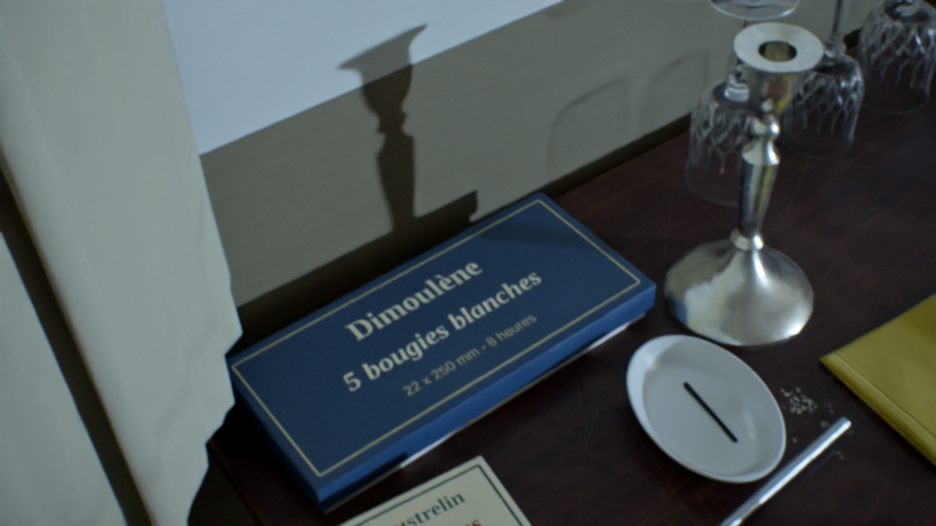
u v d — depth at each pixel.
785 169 0.922
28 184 0.434
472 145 0.852
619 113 0.932
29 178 0.433
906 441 0.728
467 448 0.740
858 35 1.076
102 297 0.511
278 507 0.713
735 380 0.755
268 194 0.763
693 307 0.801
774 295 0.795
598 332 0.780
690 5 0.907
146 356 0.555
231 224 0.759
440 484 0.689
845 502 0.698
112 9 0.480
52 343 0.501
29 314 0.479
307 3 0.694
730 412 0.742
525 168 0.902
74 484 0.528
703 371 0.767
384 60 0.755
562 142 0.911
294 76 0.720
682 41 0.927
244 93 0.705
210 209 0.717
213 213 0.744
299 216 0.790
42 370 0.491
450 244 0.829
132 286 0.528
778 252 0.837
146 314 0.545
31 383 0.483
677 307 0.808
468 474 0.693
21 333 0.470
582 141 0.925
